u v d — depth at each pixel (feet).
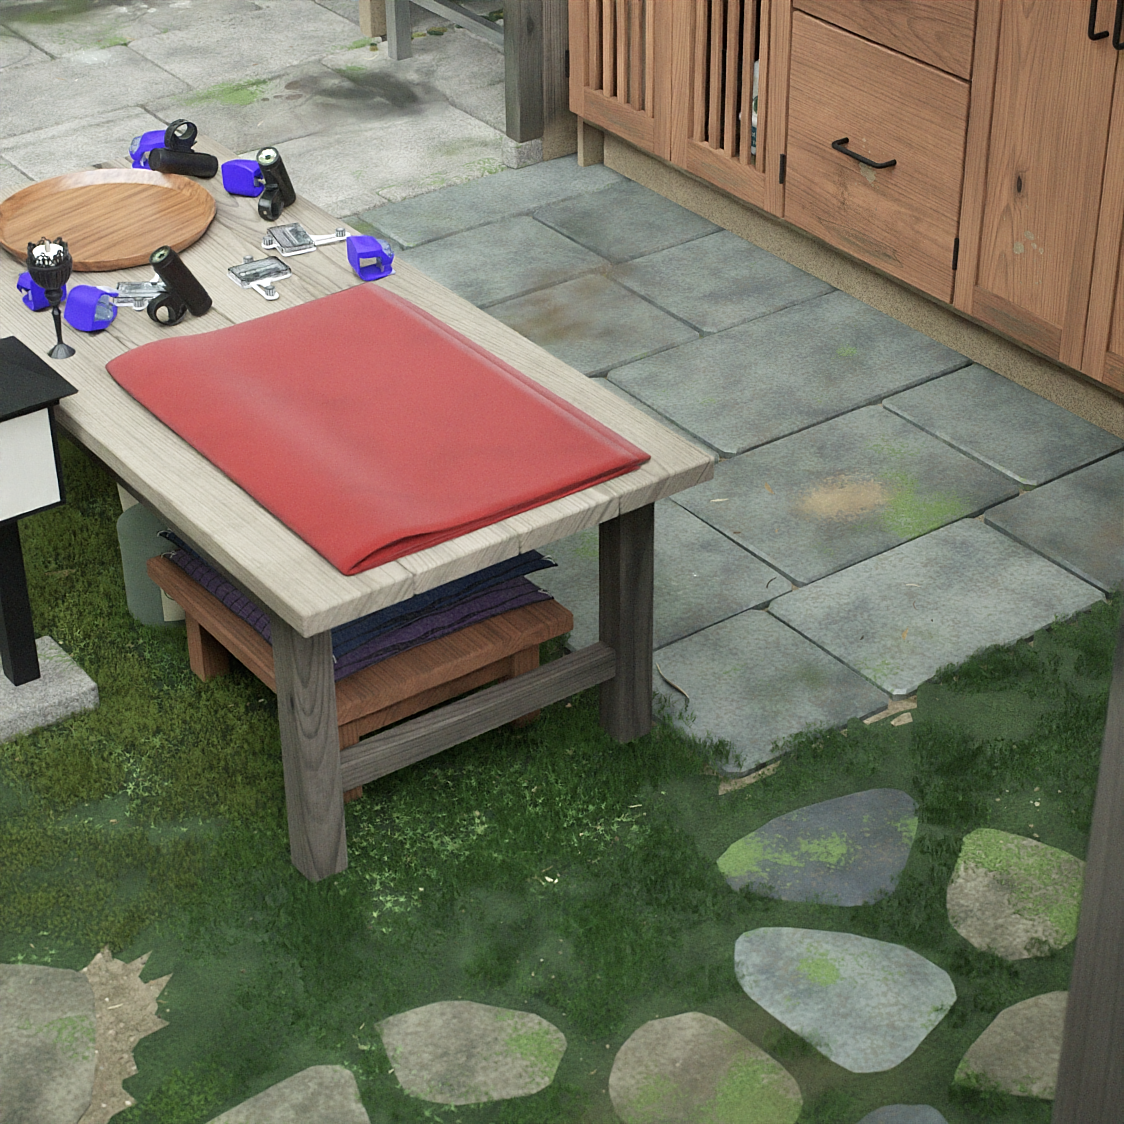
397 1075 8.242
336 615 8.227
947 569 10.896
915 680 10.173
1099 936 5.431
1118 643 5.062
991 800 9.478
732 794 9.519
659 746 9.764
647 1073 8.236
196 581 9.782
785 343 12.762
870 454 11.773
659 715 9.994
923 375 12.447
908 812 9.416
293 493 8.662
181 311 10.068
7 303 10.152
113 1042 8.408
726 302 13.174
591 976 8.651
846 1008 8.492
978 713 9.963
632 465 8.934
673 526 11.227
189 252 10.550
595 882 9.086
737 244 13.793
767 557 11.006
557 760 9.689
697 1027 8.422
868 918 8.887
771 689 10.129
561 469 8.853
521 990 8.593
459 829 9.360
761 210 13.418
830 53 12.412
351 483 8.693
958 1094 8.142
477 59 16.286
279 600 8.264
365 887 9.045
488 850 9.200
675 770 9.647
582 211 14.197
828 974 8.640
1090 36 10.763
